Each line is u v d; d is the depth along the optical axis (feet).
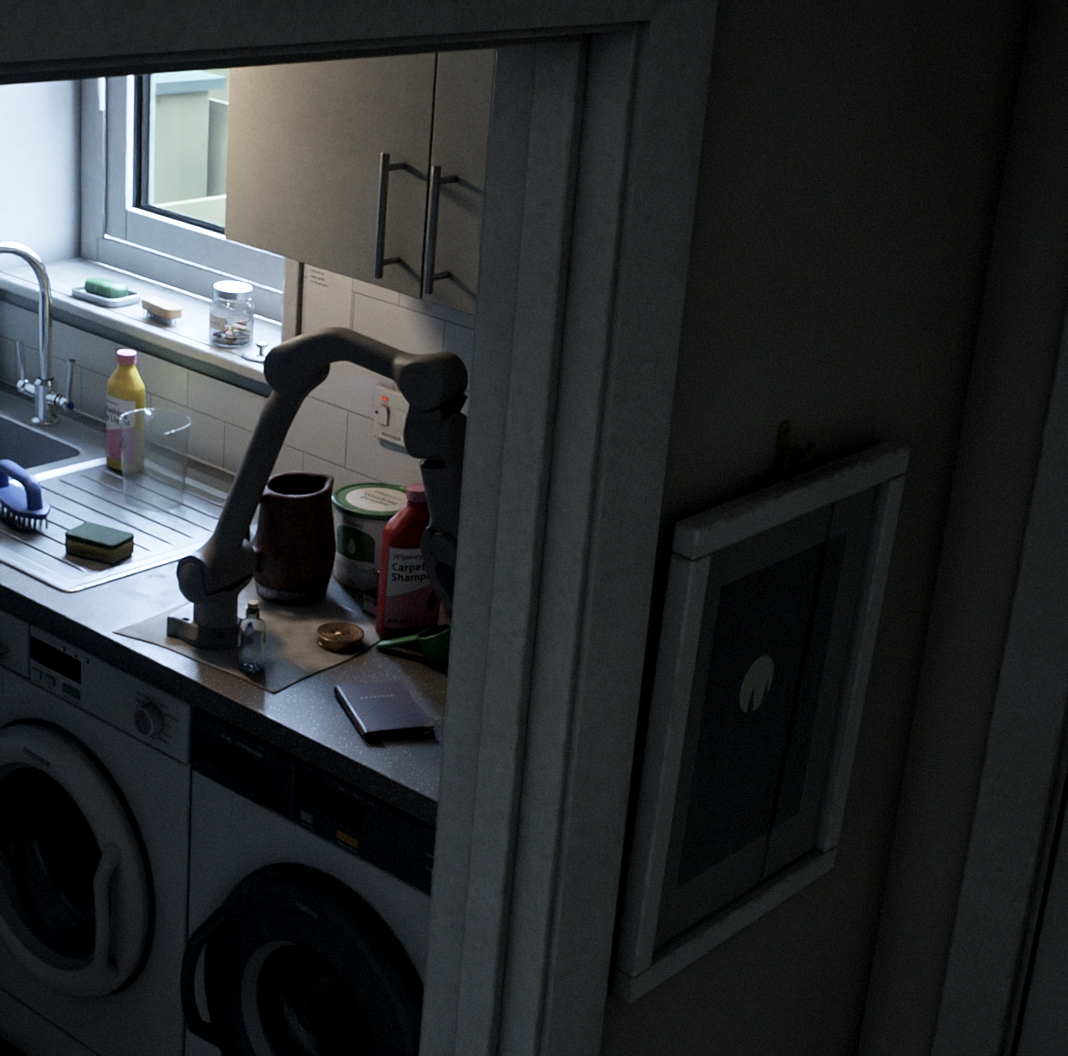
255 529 10.972
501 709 4.304
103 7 2.744
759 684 4.773
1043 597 5.247
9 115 12.581
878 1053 5.994
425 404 8.533
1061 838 5.432
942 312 5.064
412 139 8.875
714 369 4.300
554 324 3.977
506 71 3.953
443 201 8.840
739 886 5.034
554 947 4.442
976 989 5.655
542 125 3.880
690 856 4.773
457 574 4.349
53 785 11.495
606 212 3.873
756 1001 5.380
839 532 4.852
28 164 12.800
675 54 3.799
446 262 8.909
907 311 4.915
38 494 10.671
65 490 11.334
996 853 5.513
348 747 8.710
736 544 4.476
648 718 4.458
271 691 9.143
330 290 10.914
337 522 10.302
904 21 4.502
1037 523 5.210
